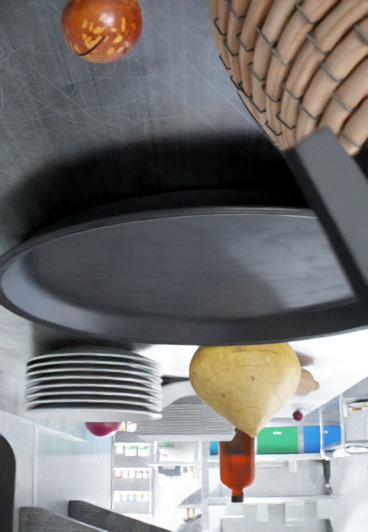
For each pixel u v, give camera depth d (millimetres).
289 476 5791
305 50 175
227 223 406
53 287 537
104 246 444
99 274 504
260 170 344
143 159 332
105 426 1277
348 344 787
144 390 817
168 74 261
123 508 10028
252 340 654
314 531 5638
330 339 758
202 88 271
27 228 420
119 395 754
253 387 679
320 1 161
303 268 493
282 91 201
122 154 326
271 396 686
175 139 312
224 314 626
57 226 388
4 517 102
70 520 1088
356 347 806
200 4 220
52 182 356
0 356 853
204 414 1357
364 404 4864
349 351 831
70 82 265
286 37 178
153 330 644
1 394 957
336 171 73
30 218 404
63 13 203
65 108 284
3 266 419
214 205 336
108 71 258
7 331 709
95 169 342
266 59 195
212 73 260
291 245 445
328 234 67
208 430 1349
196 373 705
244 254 462
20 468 1117
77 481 1644
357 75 167
